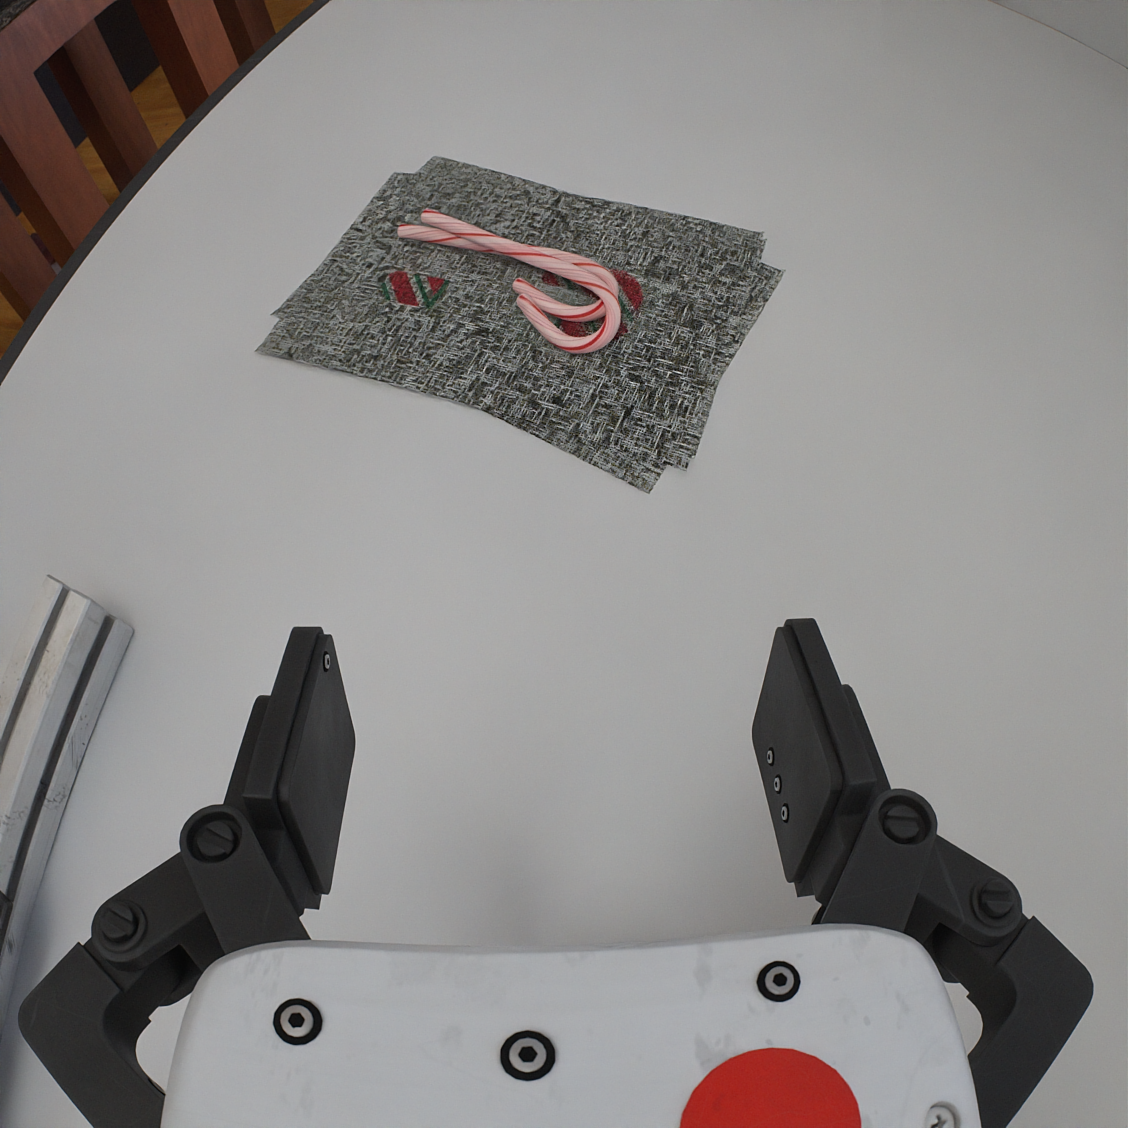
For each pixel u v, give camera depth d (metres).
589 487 0.329
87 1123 0.233
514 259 0.387
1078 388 0.319
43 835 0.283
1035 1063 0.070
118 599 0.340
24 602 0.349
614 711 0.289
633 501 0.324
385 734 0.297
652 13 0.508
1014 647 0.274
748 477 0.321
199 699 0.313
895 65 0.455
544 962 0.080
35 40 0.843
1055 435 0.310
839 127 0.419
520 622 0.309
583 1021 0.072
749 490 0.319
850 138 0.414
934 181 0.391
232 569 0.337
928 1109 0.058
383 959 0.080
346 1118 0.062
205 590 0.335
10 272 1.415
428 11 0.555
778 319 0.355
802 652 0.127
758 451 0.326
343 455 0.353
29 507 0.377
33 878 0.277
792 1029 0.069
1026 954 0.085
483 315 0.373
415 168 0.441
